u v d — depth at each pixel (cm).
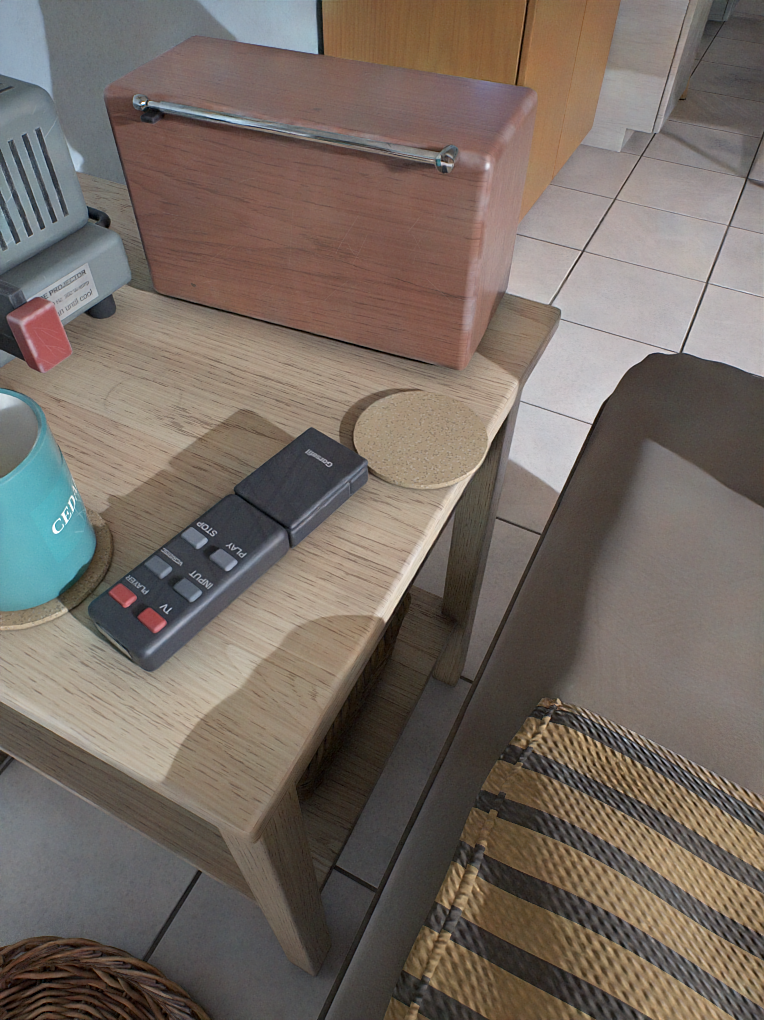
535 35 137.6
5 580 37.0
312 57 50.6
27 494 34.5
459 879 27.1
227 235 51.4
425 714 101.8
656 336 160.0
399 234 46.1
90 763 78.9
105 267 54.2
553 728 31.4
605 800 28.7
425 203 43.9
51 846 89.9
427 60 147.7
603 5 175.3
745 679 37.0
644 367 54.9
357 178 44.4
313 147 44.1
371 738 81.1
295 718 36.2
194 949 82.9
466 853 27.8
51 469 35.8
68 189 51.0
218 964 82.0
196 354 55.1
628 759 30.0
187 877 87.8
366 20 147.8
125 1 108.8
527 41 137.2
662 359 54.4
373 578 41.8
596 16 173.1
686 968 24.6
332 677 37.7
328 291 51.6
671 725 34.8
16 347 41.4
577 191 203.8
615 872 26.4
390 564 42.5
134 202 52.5
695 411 49.7
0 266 48.9
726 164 216.0
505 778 29.8
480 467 69.9
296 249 50.0
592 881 26.1
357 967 30.4
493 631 110.7
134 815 75.4
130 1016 77.6
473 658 107.6
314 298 52.5
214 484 46.4
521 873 26.8
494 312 56.2
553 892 26.0
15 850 89.6
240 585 39.9
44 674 37.6
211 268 54.2
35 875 87.8
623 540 42.0
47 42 99.8
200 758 34.8
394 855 35.7
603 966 24.1
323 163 44.6
